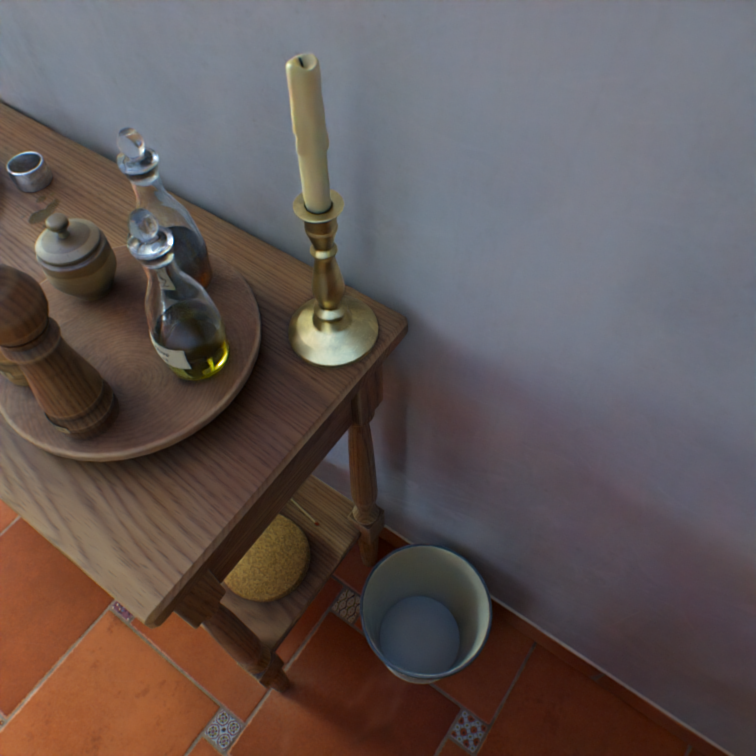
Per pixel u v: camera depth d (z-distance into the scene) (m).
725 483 0.577
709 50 0.336
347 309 0.621
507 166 0.471
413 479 1.023
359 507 1.034
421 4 0.418
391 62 0.466
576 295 0.522
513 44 0.400
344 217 0.635
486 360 0.665
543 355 0.603
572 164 0.437
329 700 1.186
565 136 0.424
